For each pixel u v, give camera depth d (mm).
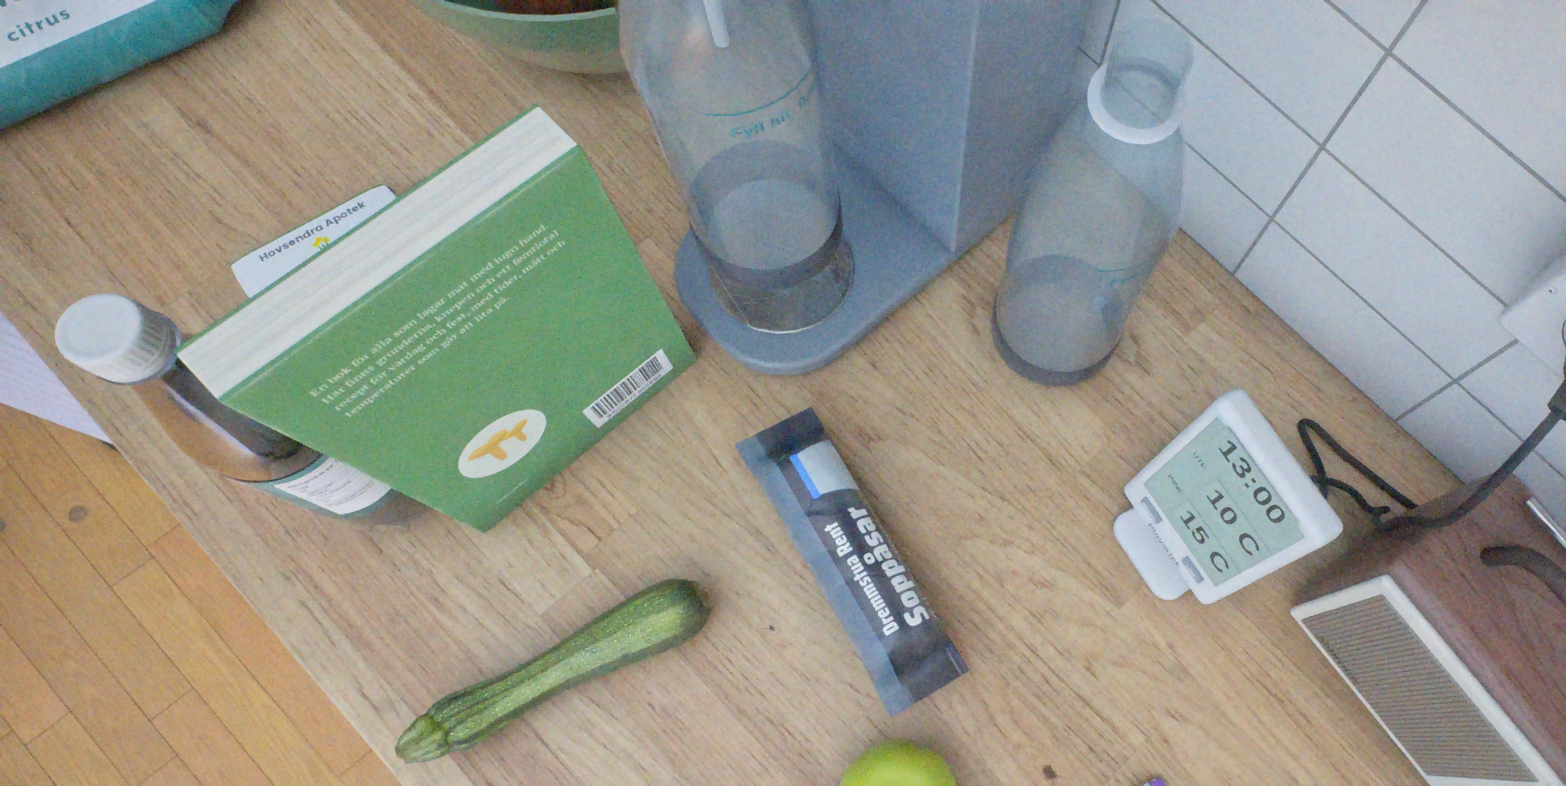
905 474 606
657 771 544
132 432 568
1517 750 464
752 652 567
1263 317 661
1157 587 592
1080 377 616
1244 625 599
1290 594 608
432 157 635
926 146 547
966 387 626
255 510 562
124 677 1348
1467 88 435
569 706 549
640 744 547
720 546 582
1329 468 634
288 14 655
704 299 602
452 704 512
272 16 653
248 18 651
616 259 467
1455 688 476
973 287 646
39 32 585
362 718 537
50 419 1273
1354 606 513
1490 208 471
